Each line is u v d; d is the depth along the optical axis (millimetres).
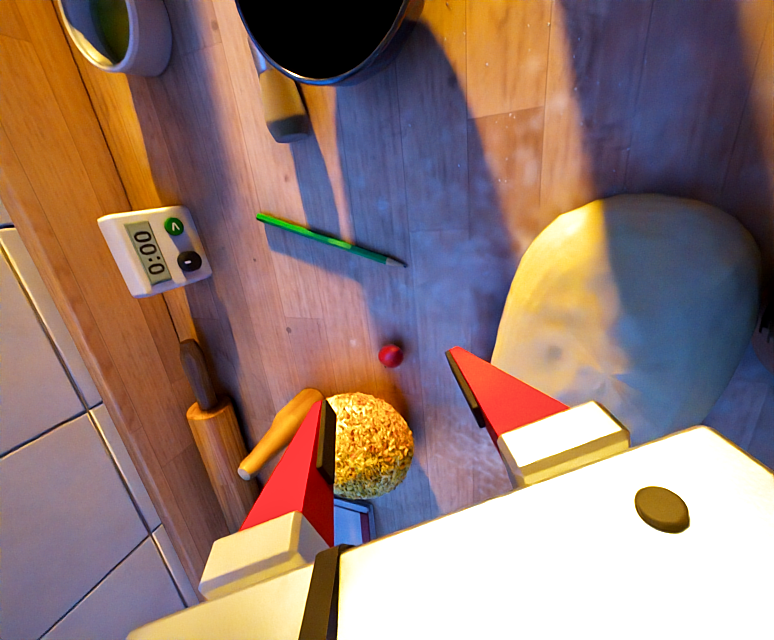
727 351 207
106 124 374
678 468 55
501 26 222
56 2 338
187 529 496
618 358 222
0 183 315
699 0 189
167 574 505
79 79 358
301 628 53
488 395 97
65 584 395
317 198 315
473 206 269
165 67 319
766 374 241
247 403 470
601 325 219
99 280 380
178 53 311
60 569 389
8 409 343
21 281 348
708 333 203
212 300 418
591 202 229
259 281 379
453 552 58
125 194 400
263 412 464
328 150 294
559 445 71
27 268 350
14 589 357
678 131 210
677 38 196
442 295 306
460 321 309
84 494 405
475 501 385
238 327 419
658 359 214
